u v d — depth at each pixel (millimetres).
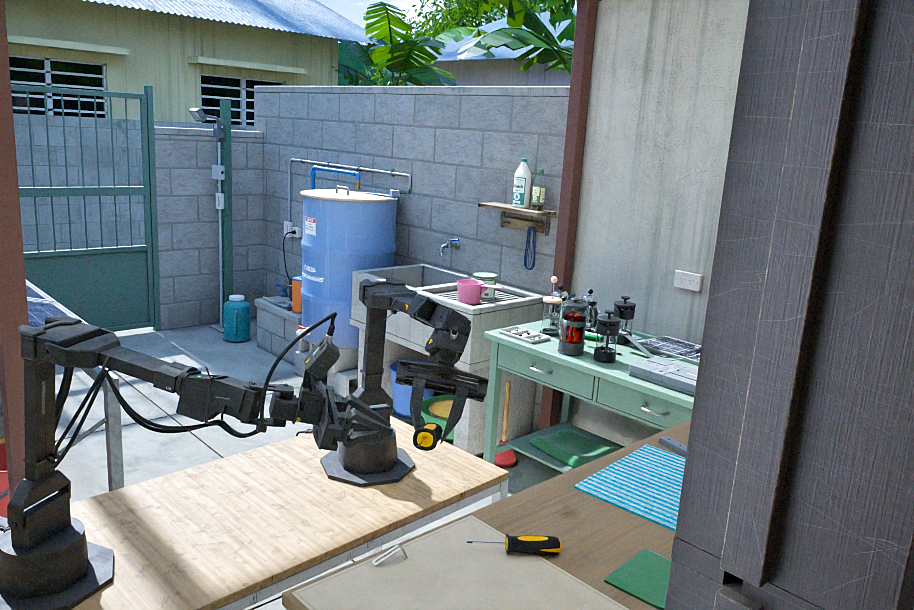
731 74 2971
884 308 431
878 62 419
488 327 3539
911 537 434
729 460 514
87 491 3172
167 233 5430
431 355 1252
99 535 1359
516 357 3167
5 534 1201
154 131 5217
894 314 427
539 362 3073
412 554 1354
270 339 5160
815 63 432
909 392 426
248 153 5732
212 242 5682
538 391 3941
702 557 538
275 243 5842
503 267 4029
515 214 3919
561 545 1415
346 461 1649
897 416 432
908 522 434
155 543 1345
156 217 5351
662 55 3185
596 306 3323
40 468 1166
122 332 5447
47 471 1182
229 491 1546
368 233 4269
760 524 489
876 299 433
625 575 1322
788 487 485
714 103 3037
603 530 1478
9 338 1999
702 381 522
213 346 5250
